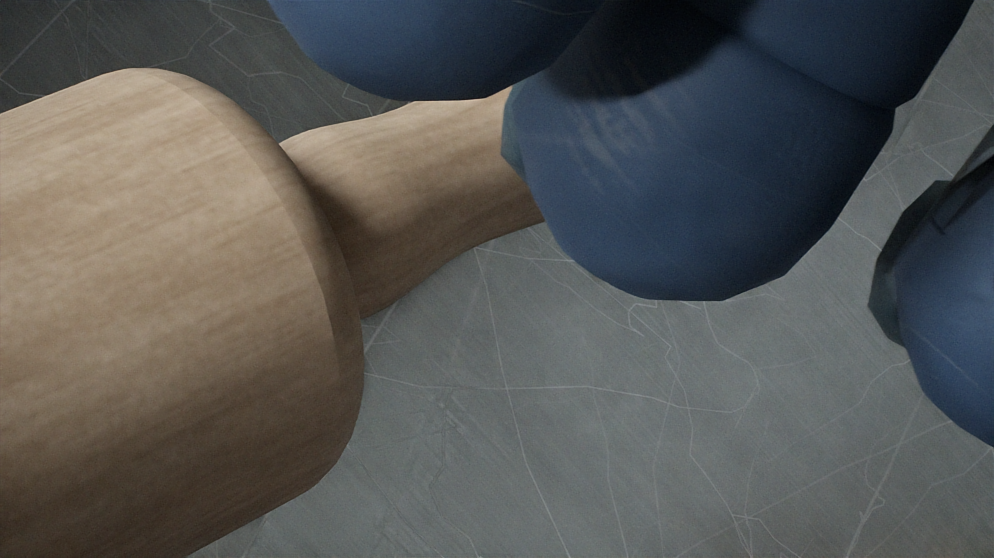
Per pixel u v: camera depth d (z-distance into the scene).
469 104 0.231
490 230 0.232
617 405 0.264
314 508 0.241
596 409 0.262
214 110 0.204
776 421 0.275
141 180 0.196
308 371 0.201
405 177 0.222
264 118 0.251
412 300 0.254
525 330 0.261
